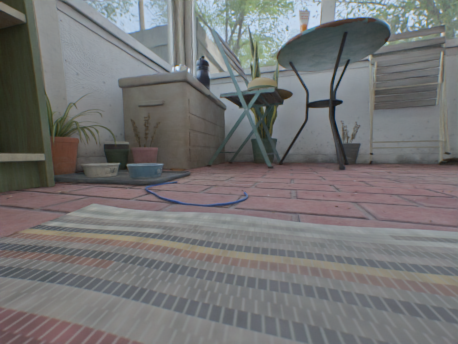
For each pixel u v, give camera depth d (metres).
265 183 0.624
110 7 1.295
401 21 1.528
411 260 0.165
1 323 0.110
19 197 0.444
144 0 1.586
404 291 0.132
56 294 0.130
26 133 0.567
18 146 0.583
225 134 1.992
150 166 0.706
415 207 0.350
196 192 0.493
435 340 0.100
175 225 0.243
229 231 0.223
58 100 0.934
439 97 1.384
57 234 0.218
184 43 2.005
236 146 1.971
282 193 0.475
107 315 0.114
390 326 0.107
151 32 1.671
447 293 0.131
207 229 0.229
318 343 0.097
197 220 0.257
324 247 0.186
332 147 1.717
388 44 1.563
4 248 0.189
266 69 1.782
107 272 0.154
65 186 0.581
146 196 0.447
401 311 0.117
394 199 0.409
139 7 1.536
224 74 1.900
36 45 0.535
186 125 1.105
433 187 0.546
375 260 0.165
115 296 0.129
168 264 0.164
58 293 0.131
